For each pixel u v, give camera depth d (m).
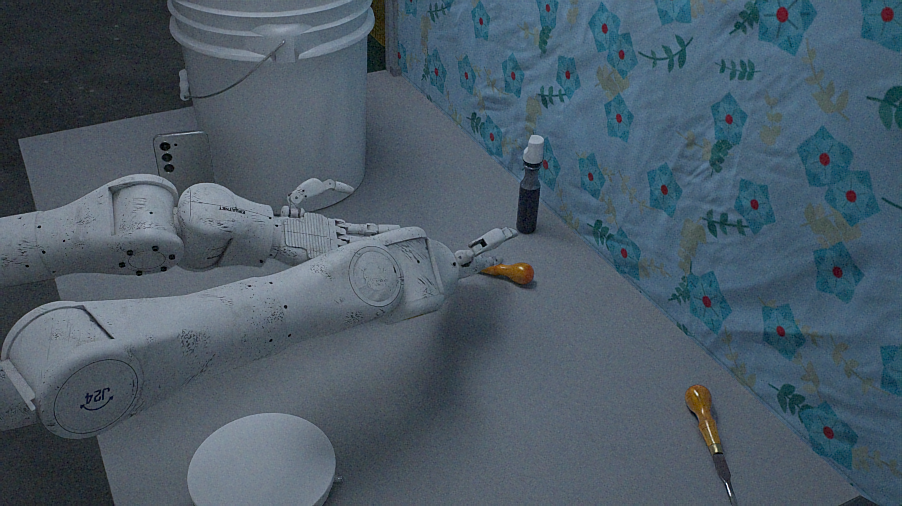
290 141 1.295
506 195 1.443
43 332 0.719
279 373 1.092
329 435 1.012
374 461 0.983
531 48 1.335
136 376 0.735
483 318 1.189
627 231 1.233
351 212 1.389
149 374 0.747
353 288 0.887
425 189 1.451
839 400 0.959
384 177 1.478
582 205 1.320
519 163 1.460
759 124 0.959
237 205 1.048
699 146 1.055
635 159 1.174
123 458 0.977
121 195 1.011
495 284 1.250
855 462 0.961
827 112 0.874
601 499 0.950
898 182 0.822
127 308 0.766
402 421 1.033
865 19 0.809
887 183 0.833
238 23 1.176
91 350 0.698
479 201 1.426
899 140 0.810
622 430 1.032
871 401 0.919
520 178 1.470
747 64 0.953
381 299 0.904
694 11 1.004
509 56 1.399
